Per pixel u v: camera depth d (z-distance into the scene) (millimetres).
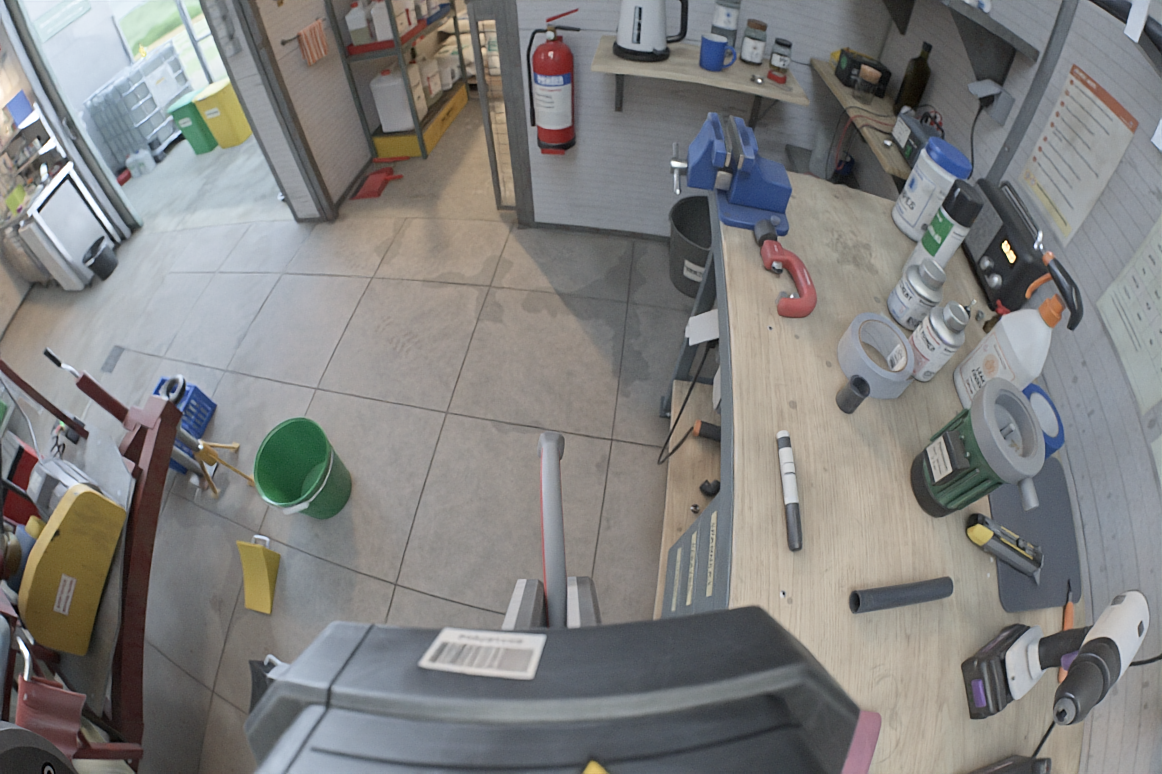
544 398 1574
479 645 73
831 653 355
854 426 482
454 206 2185
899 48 867
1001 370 396
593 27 1226
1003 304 535
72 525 629
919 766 266
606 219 1928
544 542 136
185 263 2224
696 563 680
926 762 266
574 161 1709
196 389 1504
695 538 712
